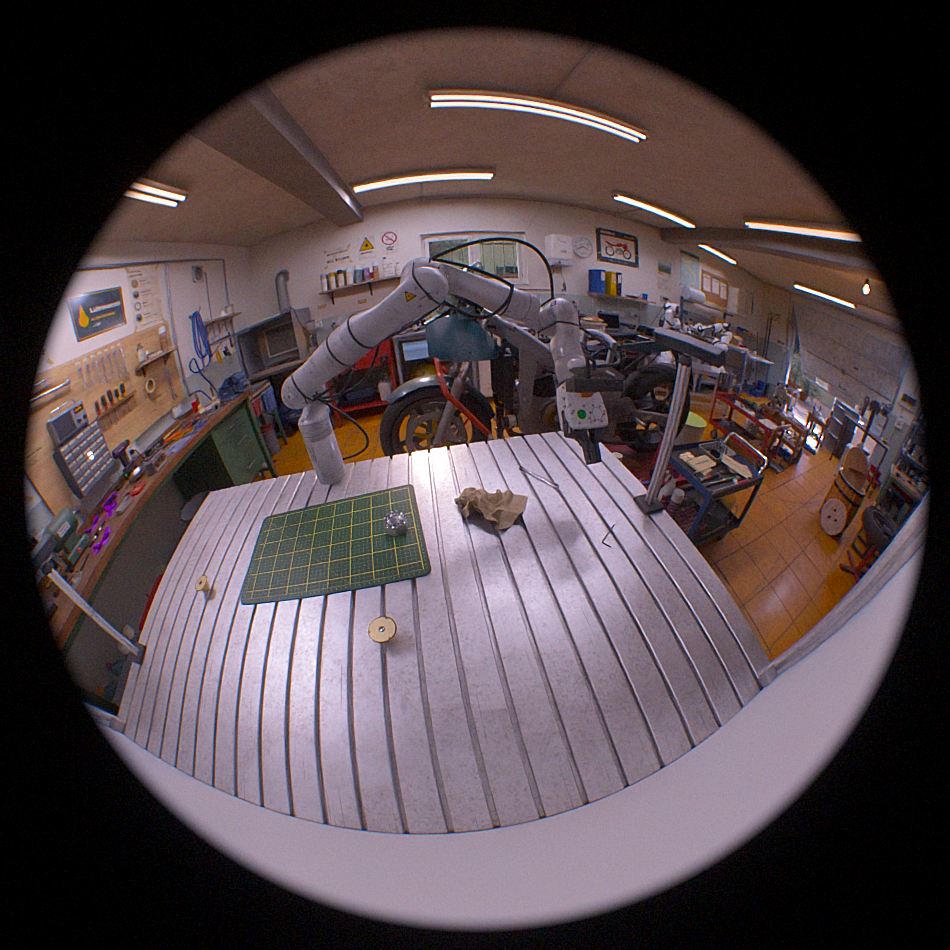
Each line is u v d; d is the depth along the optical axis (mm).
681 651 352
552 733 292
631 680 337
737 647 316
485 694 353
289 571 542
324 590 507
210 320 1508
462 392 1384
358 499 735
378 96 382
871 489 1269
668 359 2774
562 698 335
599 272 2711
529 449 885
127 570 728
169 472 857
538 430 1528
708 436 2490
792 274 1549
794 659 192
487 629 445
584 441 578
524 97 453
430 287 449
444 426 1411
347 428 3017
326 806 173
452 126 785
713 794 62
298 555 580
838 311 1340
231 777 150
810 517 1344
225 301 1814
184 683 263
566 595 484
